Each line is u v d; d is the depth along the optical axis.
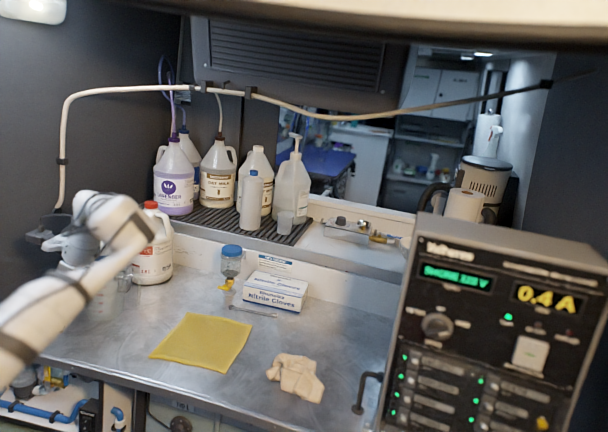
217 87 1.363
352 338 1.421
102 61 1.493
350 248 1.716
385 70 1.194
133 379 1.168
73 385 1.497
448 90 4.123
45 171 1.415
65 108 1.375
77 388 1.487
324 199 1.909
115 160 1.700
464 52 2.966
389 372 1.014
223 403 1.119
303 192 1.766
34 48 1.259
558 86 1.440
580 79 1.242
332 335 1.423
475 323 0.921
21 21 1.208
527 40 0.630
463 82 4.072
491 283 0.885
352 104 1.257
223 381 1.186
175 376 1.188
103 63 1.499
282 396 1.160
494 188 1.834
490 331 0.918
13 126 1.270
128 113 1.687
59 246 1.185
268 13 0.704
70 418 1.349
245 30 1.255
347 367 1.291
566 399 0.915
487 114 2.411
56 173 1.457
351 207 1.863
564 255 0.864
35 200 1.417
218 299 1.542
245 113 1.925
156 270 1.569
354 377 1.257
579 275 0.839
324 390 1.196
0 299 1.429
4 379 0.684
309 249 1.661
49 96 1.344
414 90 4.199
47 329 0.721
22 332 0.697
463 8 0.645
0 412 1.395
